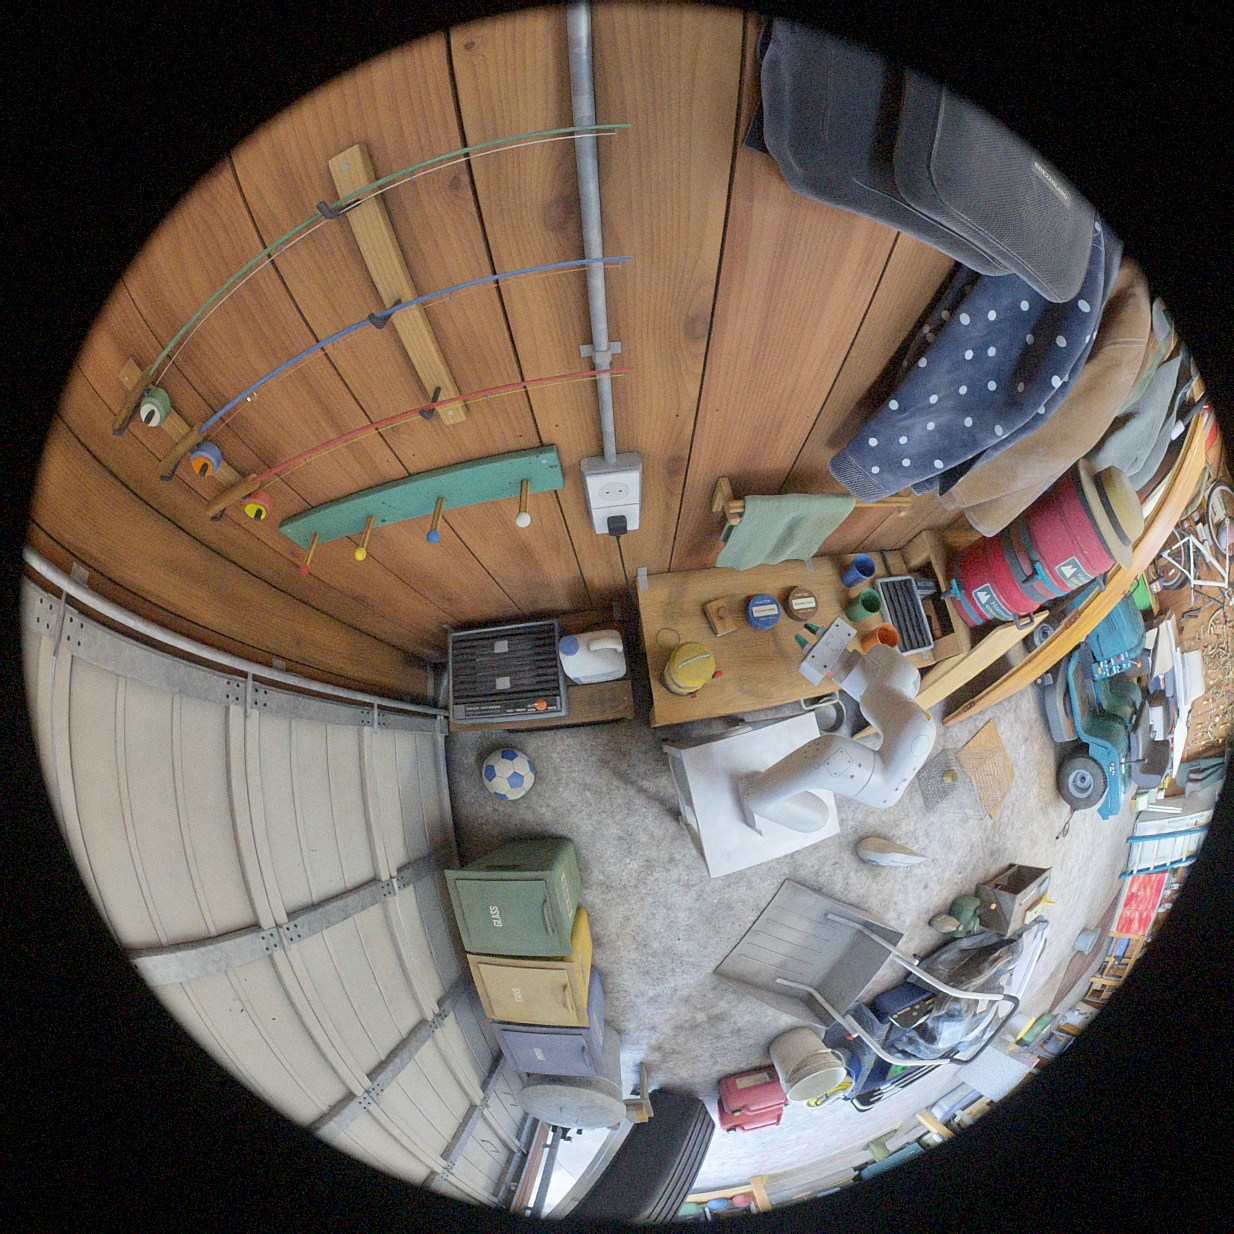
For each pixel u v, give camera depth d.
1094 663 1.113
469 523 0.675
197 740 0.364
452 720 1.058
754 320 0.346
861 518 0.846
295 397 0.298
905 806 1.399
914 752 0.396
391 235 0.168
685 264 0.275
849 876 1.306
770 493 0.718
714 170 0.166
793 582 1.025
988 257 0.100
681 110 0.100
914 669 0.506
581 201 0.188
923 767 1.454
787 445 0.577
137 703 0.218
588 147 0.132
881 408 0.408
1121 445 0.268
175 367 0.129
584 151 0.136
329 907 0.548
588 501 0.634
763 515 0.624
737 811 0.820
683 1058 0.954
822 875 1.320
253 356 0.210
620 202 0.201
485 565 0.845
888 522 0.876
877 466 0.488
